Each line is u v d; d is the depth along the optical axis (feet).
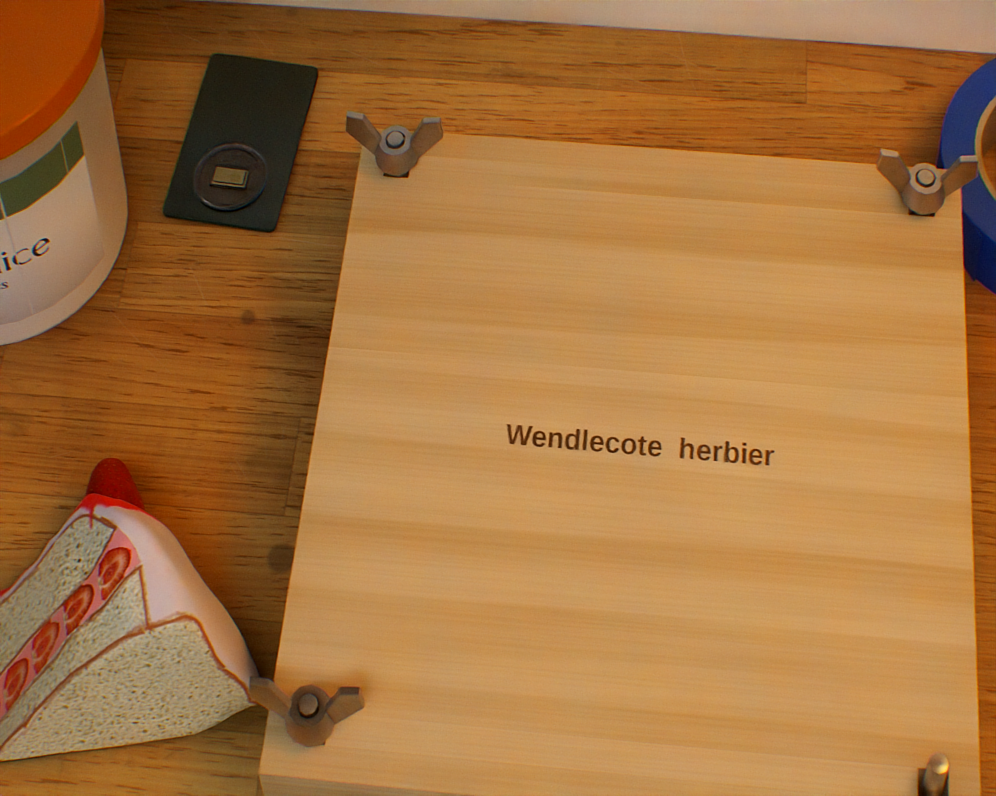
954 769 2.308
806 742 2.330
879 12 3.079
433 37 3.138
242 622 2.614
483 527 2.491
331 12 3.171
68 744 2.500
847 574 2.443
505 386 2.598
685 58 3.101
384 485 2.526
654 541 2.474
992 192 2.840
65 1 2.675
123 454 2.753
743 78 3.077
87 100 2.699
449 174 2.784
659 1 3.112
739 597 2.431
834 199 2.744
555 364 2.614
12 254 2.726
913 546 2.461
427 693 2.376
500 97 3.070
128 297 2.891
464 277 2.691
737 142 3.011
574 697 2.368
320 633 2.420
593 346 2.627
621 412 2.573
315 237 2.939
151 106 3.080
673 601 2.430
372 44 3.133
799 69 3.084
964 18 3.069
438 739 2.345
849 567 2.448
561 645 2.404
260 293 2.889
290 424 2.771
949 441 2.538
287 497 2.710
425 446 2.554
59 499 2.718
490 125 3.041
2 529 2.696
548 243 2.717
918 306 2.647
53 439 2.769
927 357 2.605
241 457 2.745
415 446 2.555
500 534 2.485
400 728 2.353
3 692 2.541
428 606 2.436
